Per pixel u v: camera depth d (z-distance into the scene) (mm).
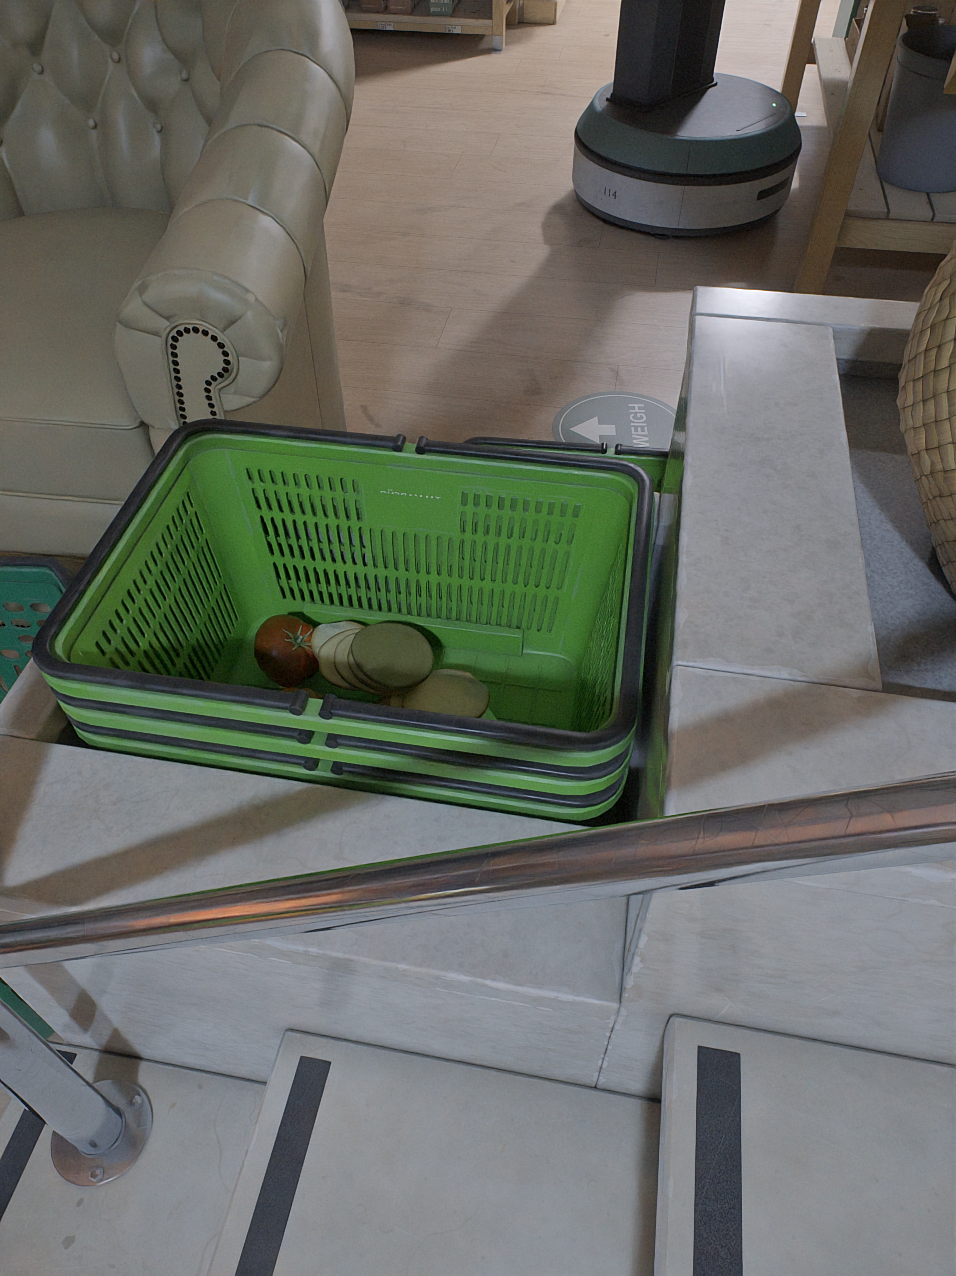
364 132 3024
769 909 466
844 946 480
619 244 2475
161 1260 800
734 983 538
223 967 678
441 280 2349
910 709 468
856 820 267
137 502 802
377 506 901
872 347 728
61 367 1238
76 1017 850
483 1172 684
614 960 606
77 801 691
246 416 1216
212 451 890
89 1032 880
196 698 665
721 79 2566
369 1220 664
